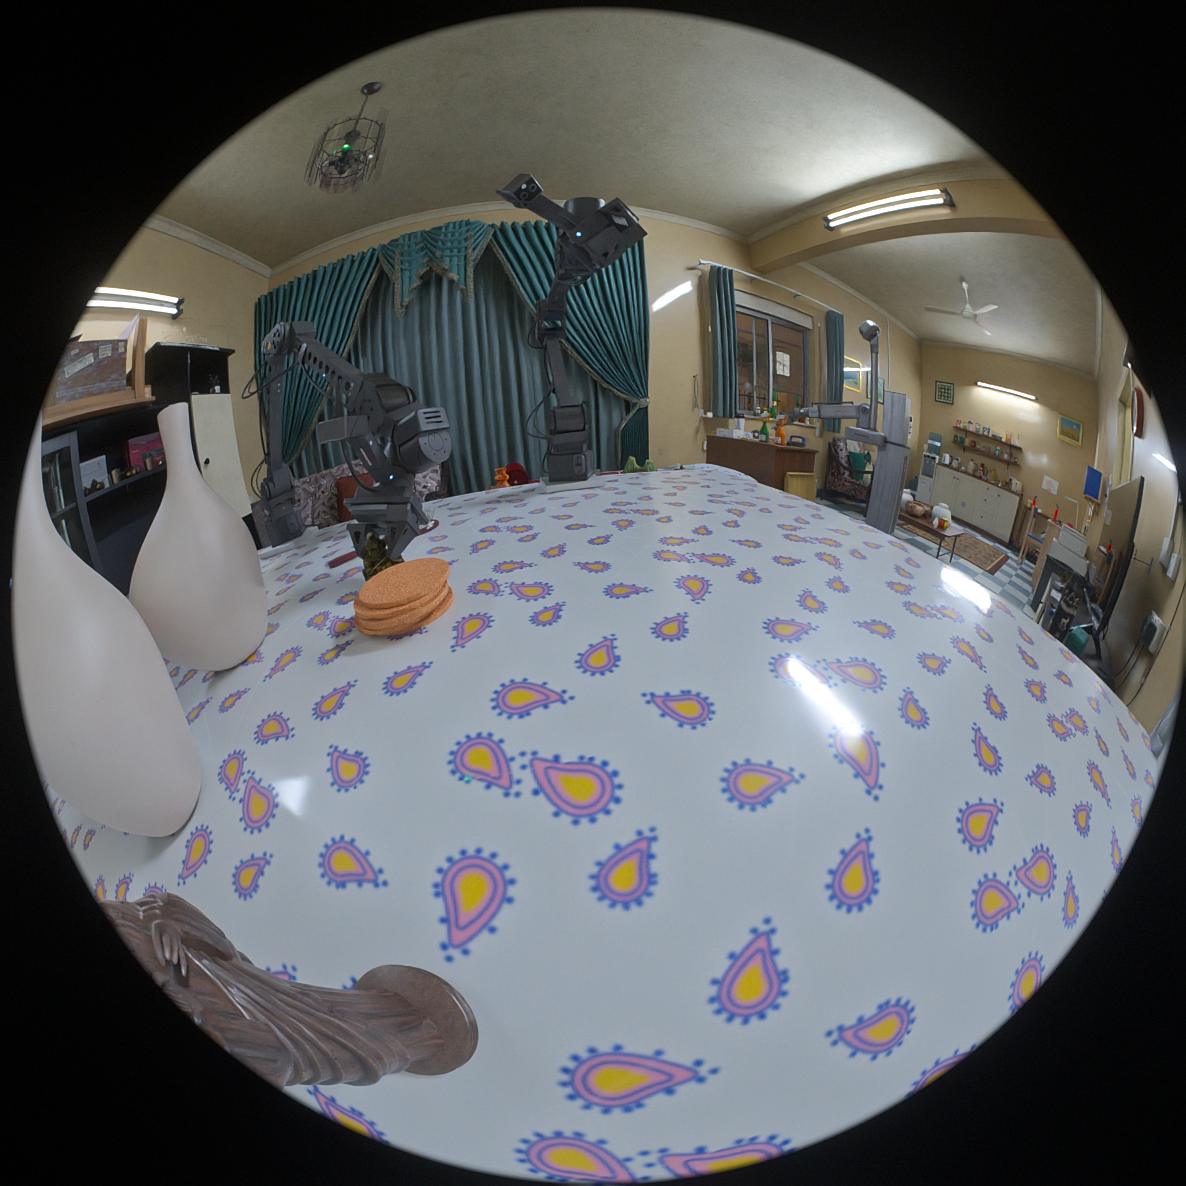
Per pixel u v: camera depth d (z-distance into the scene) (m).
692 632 0.261
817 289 2.359
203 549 0.157
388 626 0.254
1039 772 0.063
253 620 0.231
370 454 0.311
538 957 0.076
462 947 0.076
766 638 0.246
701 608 0.291
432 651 0.253
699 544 0.424
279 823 0.103
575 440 0.722
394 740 0.173
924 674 0.181
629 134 0.671
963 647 0.194
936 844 0.077
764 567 0.358
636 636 0.261
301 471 2.099
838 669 0.205
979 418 2.460
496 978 0.066
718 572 0.351
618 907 0.097
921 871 0.070
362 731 0.176
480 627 0.282
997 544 2.496
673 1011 0.053
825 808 0.120
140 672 0.058
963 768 0.104
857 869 0.087
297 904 0.067
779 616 0.271
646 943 0.081
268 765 0.135
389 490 0.352
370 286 1.430
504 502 0.700
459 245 1.416
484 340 2.088
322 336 1.491
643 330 2.247
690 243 1.972
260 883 0.066
